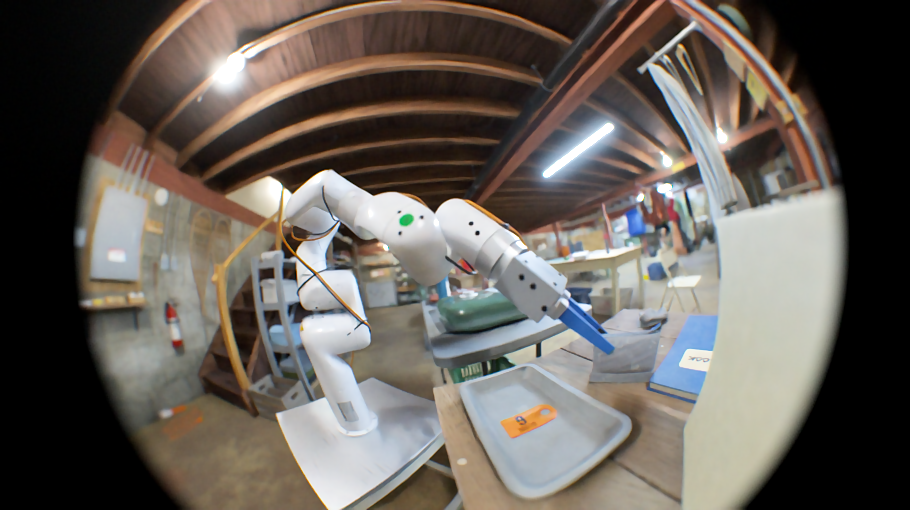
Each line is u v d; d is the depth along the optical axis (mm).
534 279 220
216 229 834
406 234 224
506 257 252
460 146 2007
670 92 225
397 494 272
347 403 284
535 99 1015
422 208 247
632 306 1862
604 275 4579
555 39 551
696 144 220
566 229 8758
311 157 1298
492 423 176
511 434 146
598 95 1114
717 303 620
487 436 136
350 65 661
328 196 318
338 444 205
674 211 3033
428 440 274
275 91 527
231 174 949
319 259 390
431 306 1306
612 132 1668
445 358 469
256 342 804
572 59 605
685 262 2374
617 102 1129
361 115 1047
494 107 1297
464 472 97
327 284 360
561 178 2881
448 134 1616
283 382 787
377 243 5924
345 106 1028
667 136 1386
